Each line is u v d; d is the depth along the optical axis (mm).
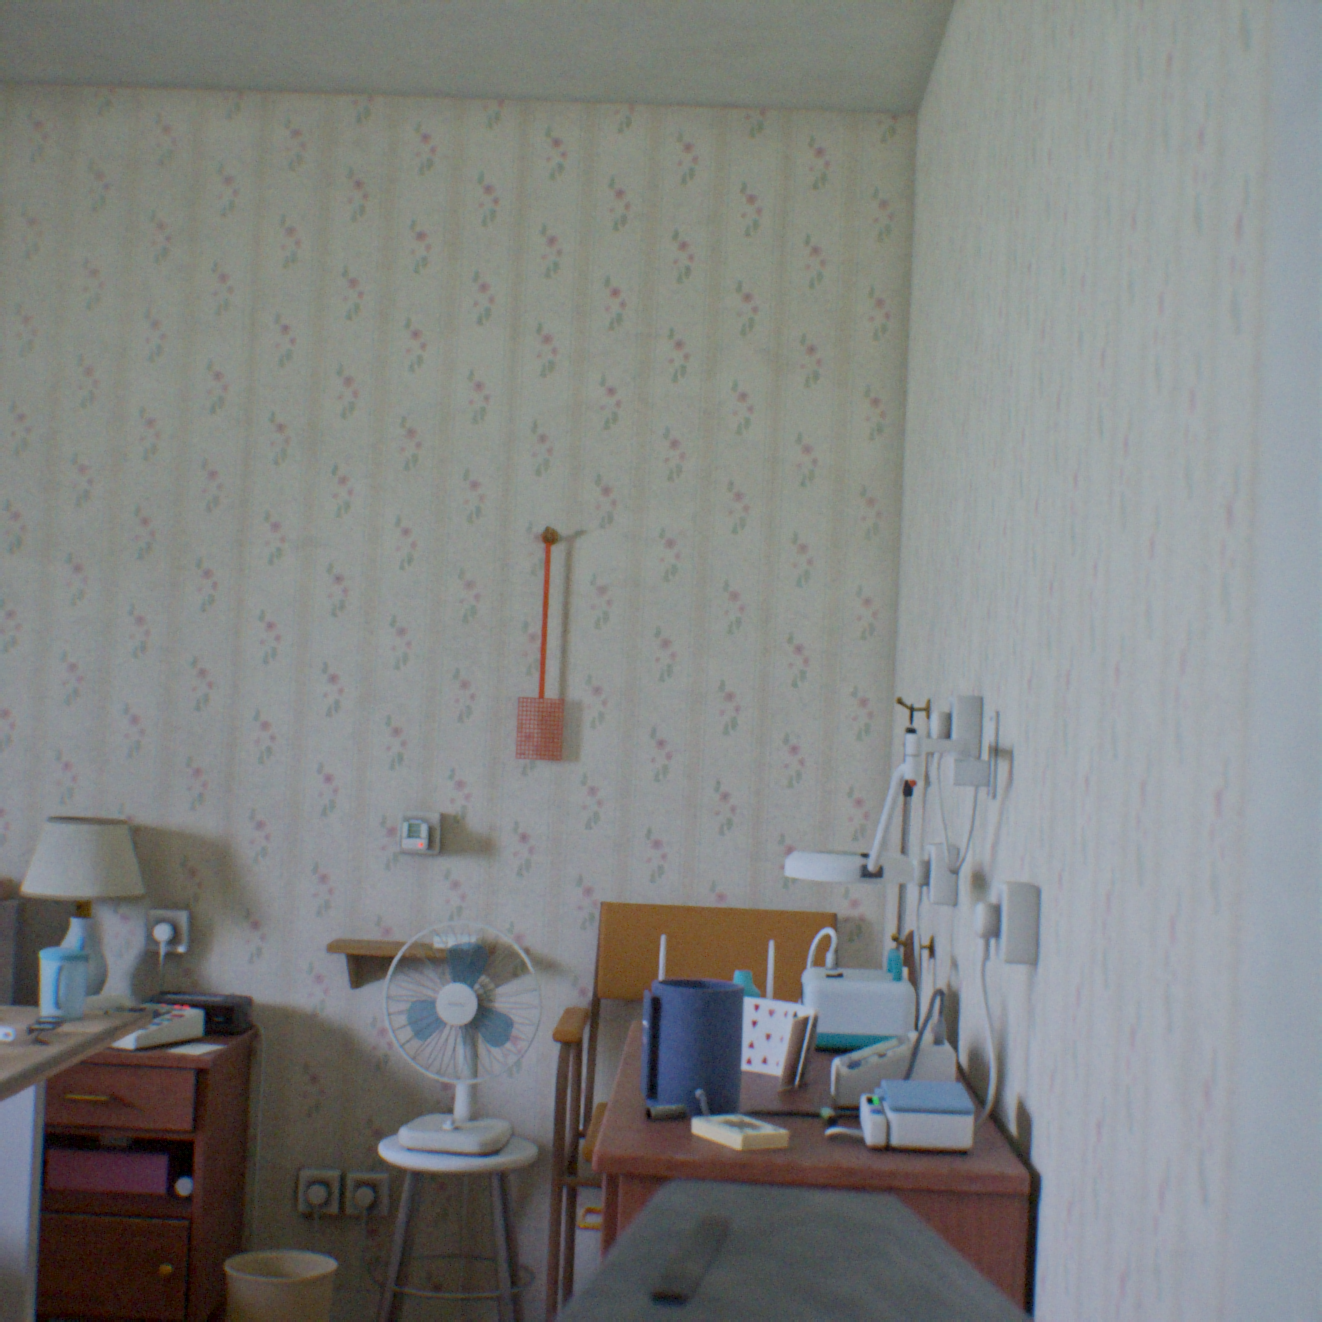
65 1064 2945
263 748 4293
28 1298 3335
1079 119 2219
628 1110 2403
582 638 4282
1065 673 2159
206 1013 4119
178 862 4291
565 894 4267
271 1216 4264
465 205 4316
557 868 4269
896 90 4135
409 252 4316
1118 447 1918
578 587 4285
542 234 4310
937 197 3789
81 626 4311
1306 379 521
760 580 4276
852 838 4255
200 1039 4051
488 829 4275
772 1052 2704
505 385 4302
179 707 4300
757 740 4266
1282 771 528
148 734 4301
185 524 4312
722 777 4266
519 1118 4256
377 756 4286
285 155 4329
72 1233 3868
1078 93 2233
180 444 4317
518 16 3798
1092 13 2163
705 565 4280
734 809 4263
